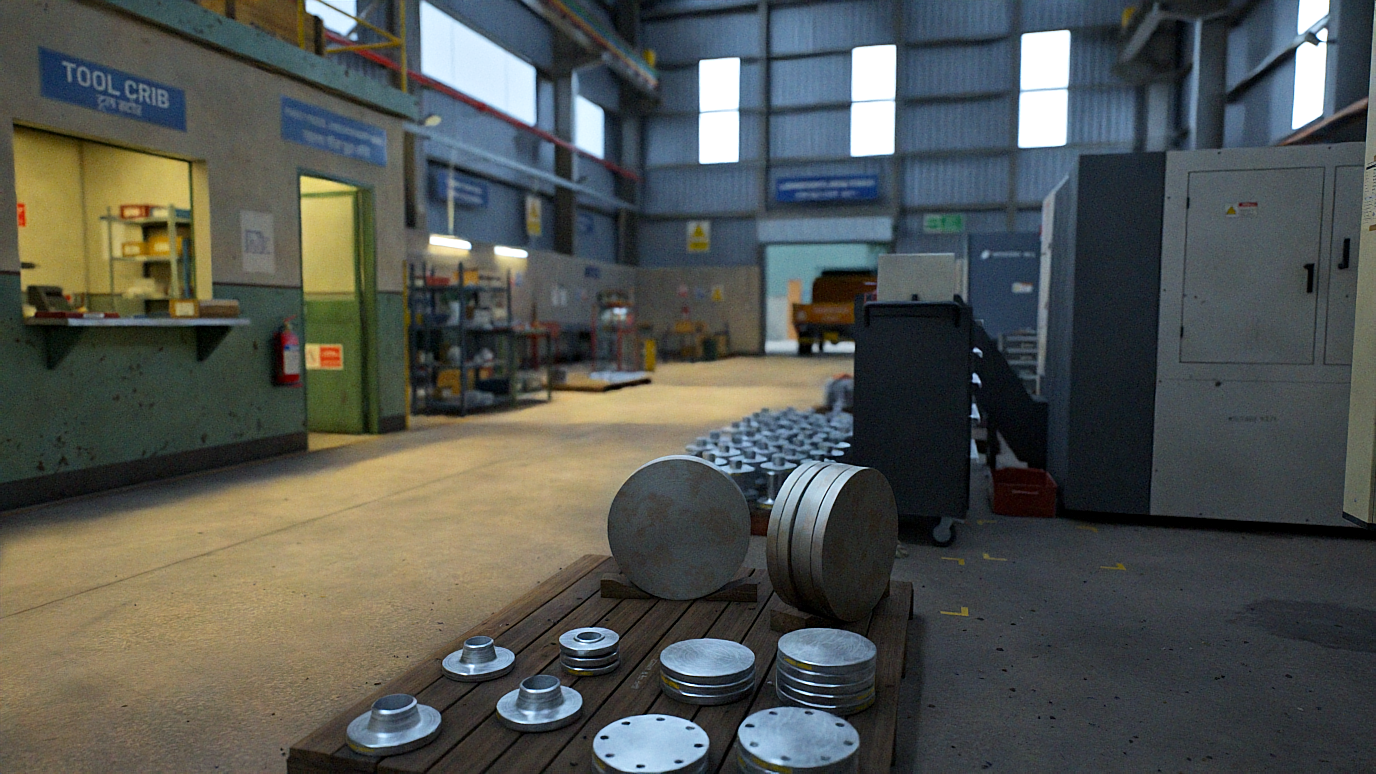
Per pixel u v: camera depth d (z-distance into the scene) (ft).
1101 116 66.703
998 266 27.063
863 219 69.298
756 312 73.825
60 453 15.192
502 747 5.780
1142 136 65.965
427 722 5.965
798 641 6.663
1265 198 12.680
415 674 6.957
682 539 8.770
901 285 12.244
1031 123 68.120
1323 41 32.827
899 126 69.419
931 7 69.584
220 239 18.420
